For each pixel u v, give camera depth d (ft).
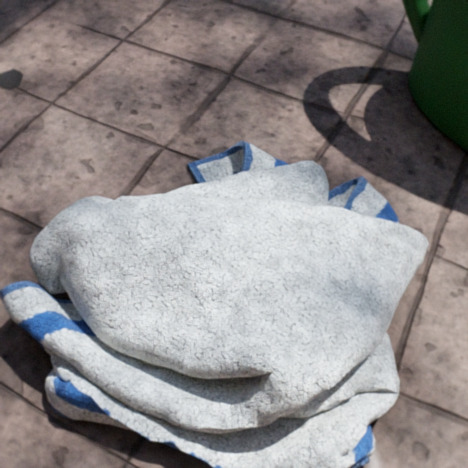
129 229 1.065
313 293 1.014
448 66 1.426
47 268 1.092
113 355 1.070
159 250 1.053
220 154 1.460
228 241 1.060
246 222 1.089
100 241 1.049
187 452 0.984
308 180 1.278
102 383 1.007
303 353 0.934
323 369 0.928
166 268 1.048
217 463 0.986
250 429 1.036
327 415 1.007
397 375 1.076
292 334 0.960
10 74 1.659
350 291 1.050
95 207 1.087
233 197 1.221
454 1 1.328
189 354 0.989
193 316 1.016
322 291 1.023
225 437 1.021
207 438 1.009
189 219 1.086
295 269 1.049
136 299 1.042
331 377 0.931
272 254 1.070
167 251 1.052
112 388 0.998
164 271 1.048
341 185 1.365
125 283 1.043
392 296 1.100
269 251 1.071
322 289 1.027
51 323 1.029
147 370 1.061
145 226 1.072
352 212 1.170
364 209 1.280
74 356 1.014
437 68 1.469
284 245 1.087
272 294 1.010
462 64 1.380
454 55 1.392
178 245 1.056
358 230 1.147
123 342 1.035
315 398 1.007
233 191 1.225
